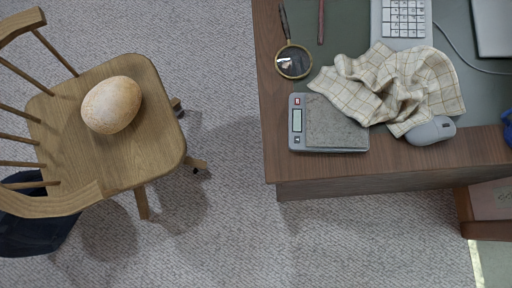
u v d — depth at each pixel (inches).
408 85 28.77
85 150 41.97
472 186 52.71
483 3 31.49
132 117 40.26
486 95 30.09
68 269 56.89
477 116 29.70
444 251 55.23
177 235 57.45
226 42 64.97
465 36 31.41
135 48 65.46
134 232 57.83
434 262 54.92
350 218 56.97
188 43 65.24
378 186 42.83
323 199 57.83
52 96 43.69
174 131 42.06
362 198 57.61
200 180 59.35
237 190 58.73
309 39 31.94
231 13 66.31
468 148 29.13
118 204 58.98
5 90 64.60
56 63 65.43
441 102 29.82
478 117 29.68
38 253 53.01
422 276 54.53
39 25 35.88
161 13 66.92
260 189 58.61
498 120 29.55
